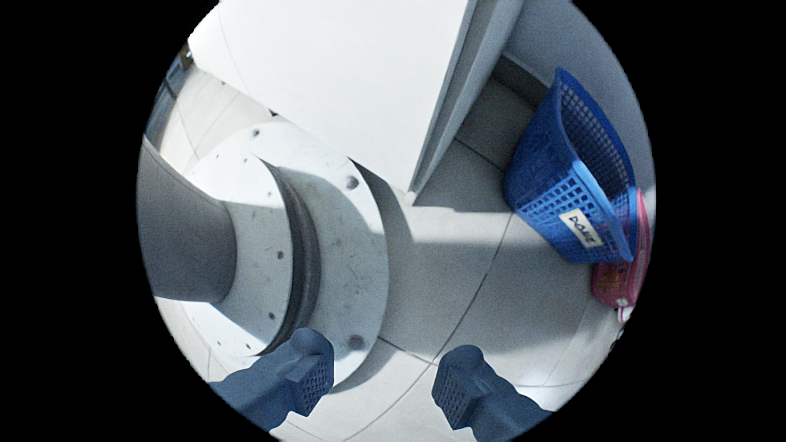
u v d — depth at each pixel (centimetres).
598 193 17.5
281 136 36.3
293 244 22.5
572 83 27.9
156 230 6.2
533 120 37.0
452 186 40.8
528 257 37.5
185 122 42.3
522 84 48.1
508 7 9.3
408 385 28.5
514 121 48.1
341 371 25.0
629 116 20.1
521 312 33.8
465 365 6.5
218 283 16.2
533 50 36.5
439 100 13.2
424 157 23.3
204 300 14.3
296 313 22.9
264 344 17.4
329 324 27.5
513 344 31.5
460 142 44.2
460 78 12.4
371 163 28.2
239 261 20.3
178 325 20.7
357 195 33.9
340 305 28.6
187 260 10.8
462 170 42.0
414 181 29.6
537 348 30.8
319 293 28.9
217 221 17.7
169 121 42.8
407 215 38.4
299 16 10.8
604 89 25.1
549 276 36.4
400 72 12.7
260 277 20.2
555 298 34.8
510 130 46.9
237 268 20.0
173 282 8.0
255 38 15.2
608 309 32.4
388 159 24.4
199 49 24.2
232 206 22.3
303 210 28.2
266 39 14.9
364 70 14.1
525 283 35.8
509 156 44.3
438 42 9.2
